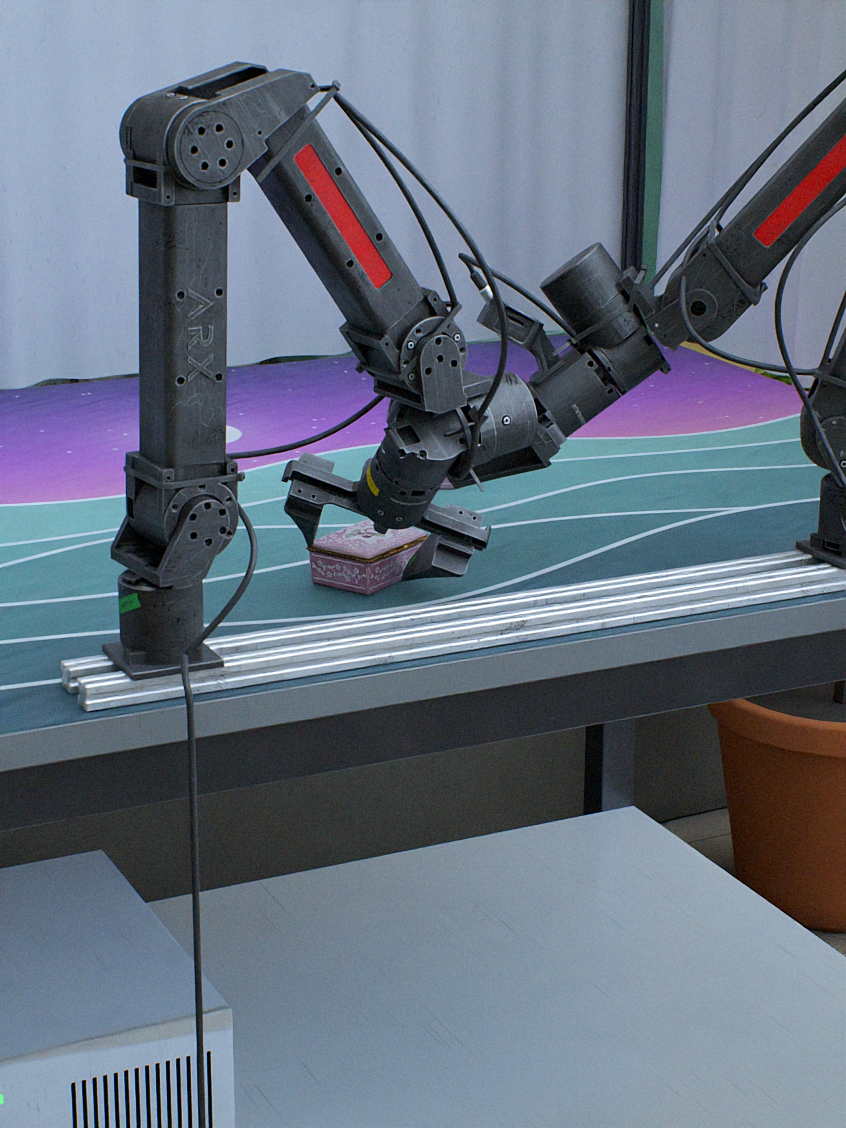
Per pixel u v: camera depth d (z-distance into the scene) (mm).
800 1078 2375
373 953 2636
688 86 2751
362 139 2717
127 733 1627
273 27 2622
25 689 1668
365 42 2683
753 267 1837
